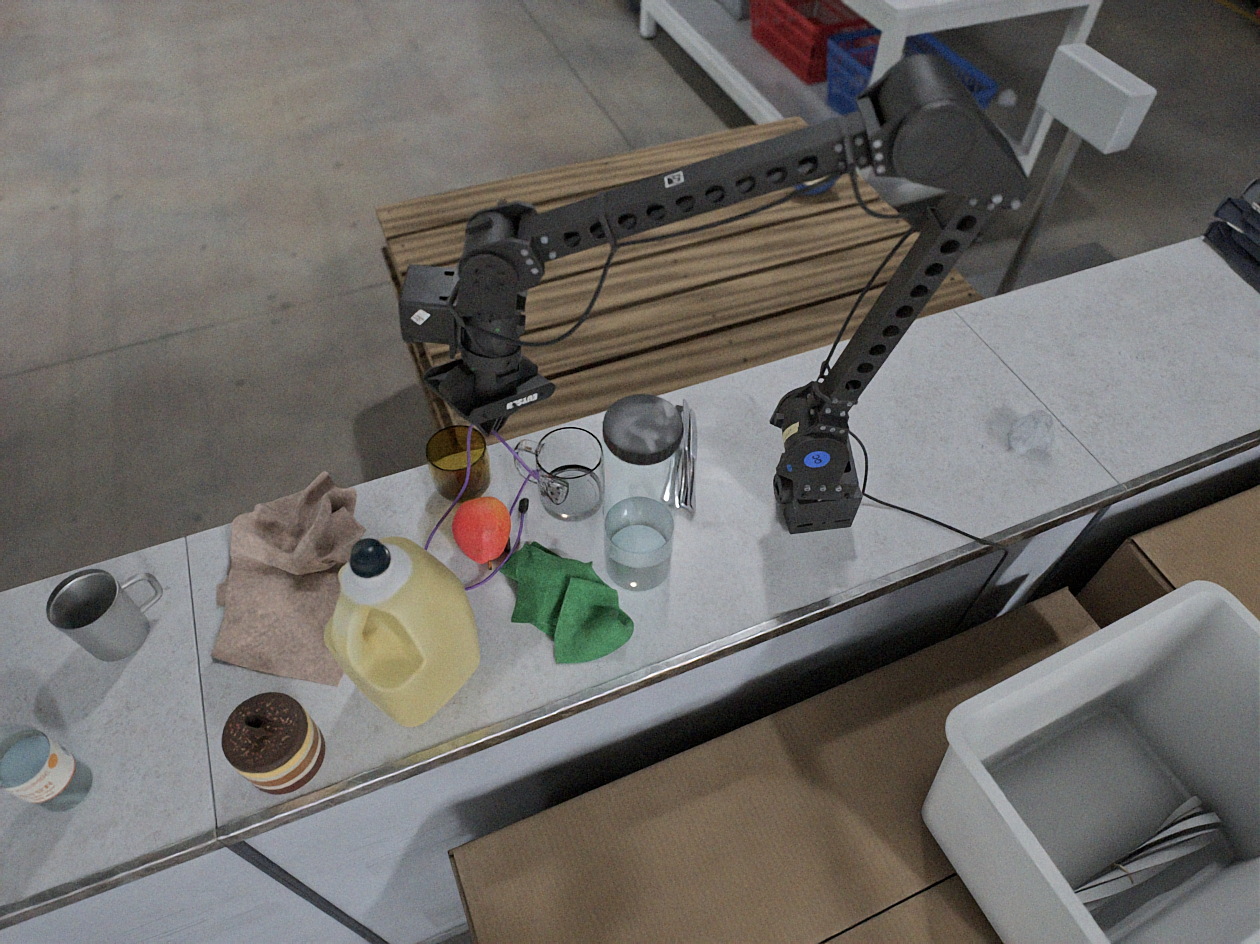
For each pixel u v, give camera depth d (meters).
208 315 2.653
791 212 2.028
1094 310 1.350
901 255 1.929
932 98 0.625
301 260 2.827
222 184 3.106
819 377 0.935
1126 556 1.157
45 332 2.600
